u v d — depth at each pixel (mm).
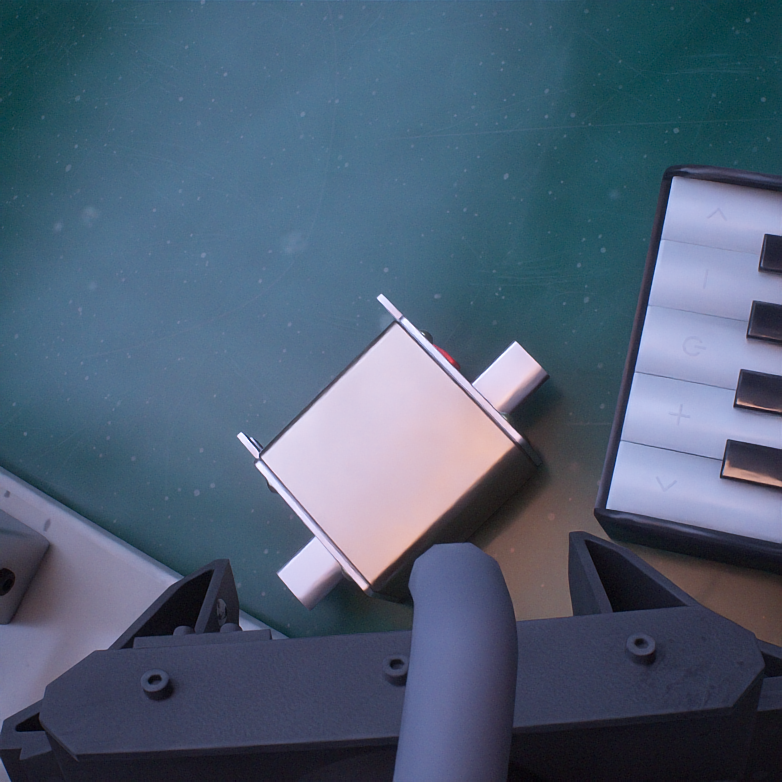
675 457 248
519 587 291
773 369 247
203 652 188
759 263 251
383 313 317
